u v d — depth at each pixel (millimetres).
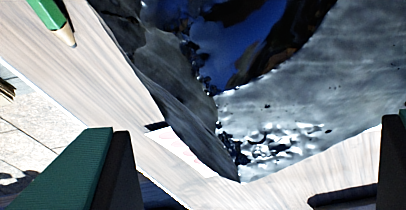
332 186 383
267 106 129
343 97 128
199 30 125
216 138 137
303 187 380
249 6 125
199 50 126
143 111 261
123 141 68
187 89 132
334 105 130
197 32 125
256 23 126
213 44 126
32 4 174
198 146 150
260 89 127
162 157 313
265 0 124
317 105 129
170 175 340
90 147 67
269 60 124
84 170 62
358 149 324
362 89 127
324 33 120
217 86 126
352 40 120
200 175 344
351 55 122
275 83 126
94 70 225
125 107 256
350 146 319
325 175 361
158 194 831
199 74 126
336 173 359
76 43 200
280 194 390
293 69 124
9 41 203
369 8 116
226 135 134
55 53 212
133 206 70
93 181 61
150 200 854
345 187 387
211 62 126
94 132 70
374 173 365
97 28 200
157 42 131
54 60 216
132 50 137
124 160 67
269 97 128
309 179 366
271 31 125
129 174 69
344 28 119
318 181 371
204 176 346
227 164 144
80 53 213
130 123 271
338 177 367
